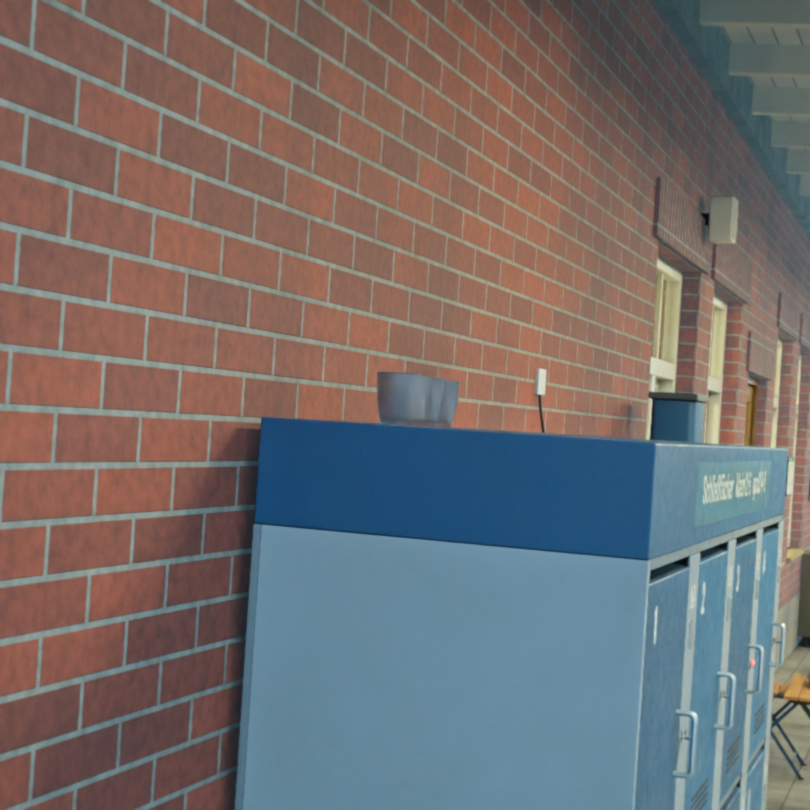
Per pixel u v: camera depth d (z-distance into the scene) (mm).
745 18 6740
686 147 7105
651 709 2691
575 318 5255
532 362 4758
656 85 6349
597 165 5429
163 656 2609
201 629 2737
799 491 13882
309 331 3112
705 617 3240
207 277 2678
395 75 3487
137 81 2415
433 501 2713
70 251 2263
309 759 2779
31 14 2134
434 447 2715
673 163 6817
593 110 5323
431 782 2698
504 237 4388
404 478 2733
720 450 3302
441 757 2694
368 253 3395
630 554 2590
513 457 2665
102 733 2432
